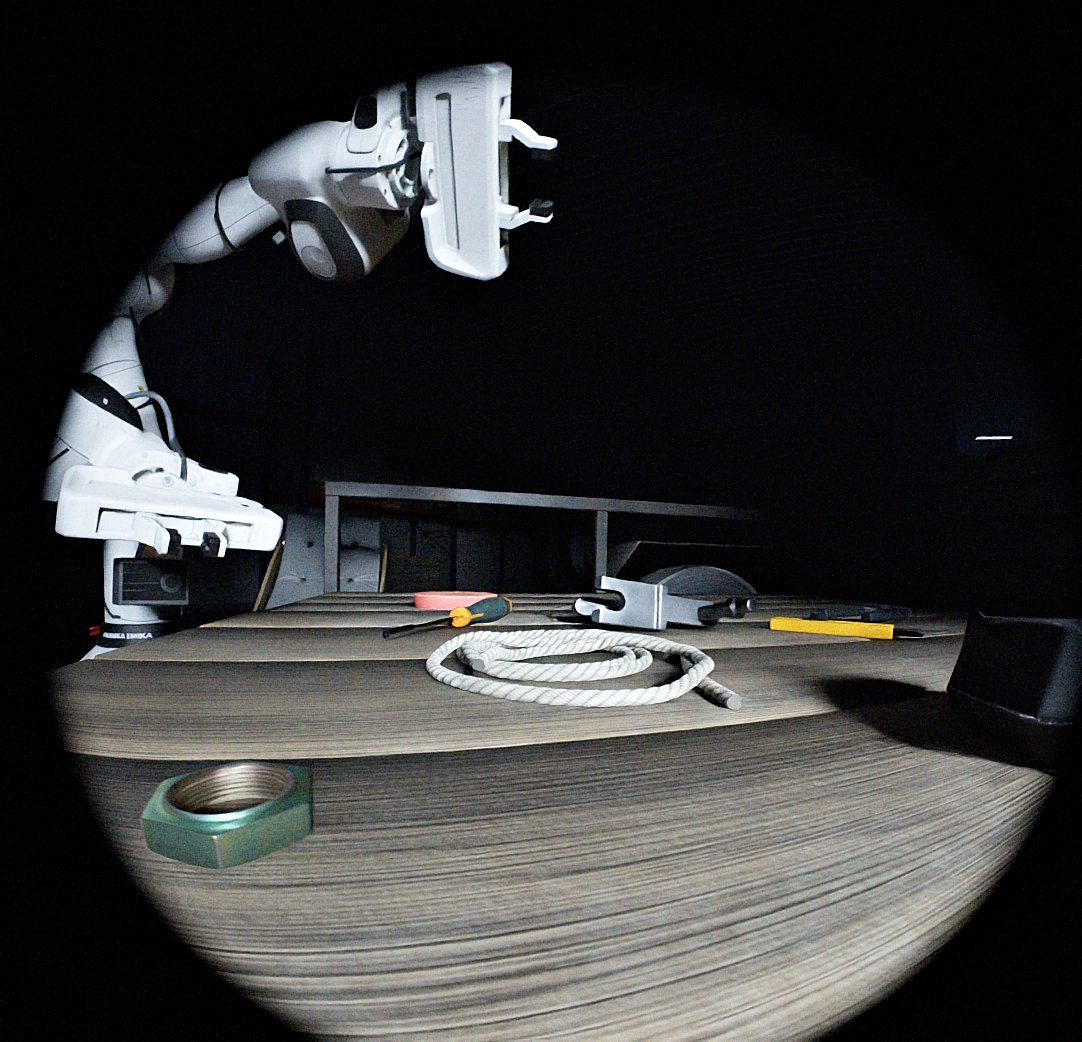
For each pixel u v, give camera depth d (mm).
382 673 305
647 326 8926
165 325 4837
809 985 67
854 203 5075
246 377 5870
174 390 5063
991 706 151
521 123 330
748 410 11103
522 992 68
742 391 11158
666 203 5580
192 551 5412
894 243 5741
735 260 6686
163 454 409
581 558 7176
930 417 9199
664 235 6233
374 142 329
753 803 135
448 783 146
